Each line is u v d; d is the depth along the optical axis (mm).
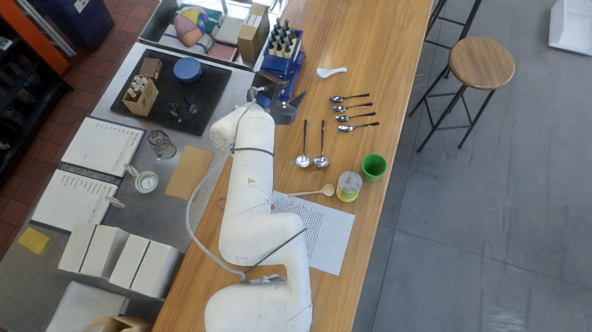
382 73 1491
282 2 2072
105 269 1174
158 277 1144
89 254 1177
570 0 2856
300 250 587
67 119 2699
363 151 1358
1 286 1358
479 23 2946
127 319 1184
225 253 597
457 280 2187
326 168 1336
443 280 2189
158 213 1453
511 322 2089
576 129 2554
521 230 2291
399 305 2142
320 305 1155
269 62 1361
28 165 2561
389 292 2171
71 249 1185
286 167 1341
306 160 1346
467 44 1922
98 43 2931
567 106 2628
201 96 1650
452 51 1907
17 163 2561
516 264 2212
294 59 1407
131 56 1762
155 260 1164
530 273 2190
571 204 2347
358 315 2127
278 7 2058
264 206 652
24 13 2545
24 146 2578
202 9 1924
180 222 1436
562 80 2715
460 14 2988
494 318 2100
